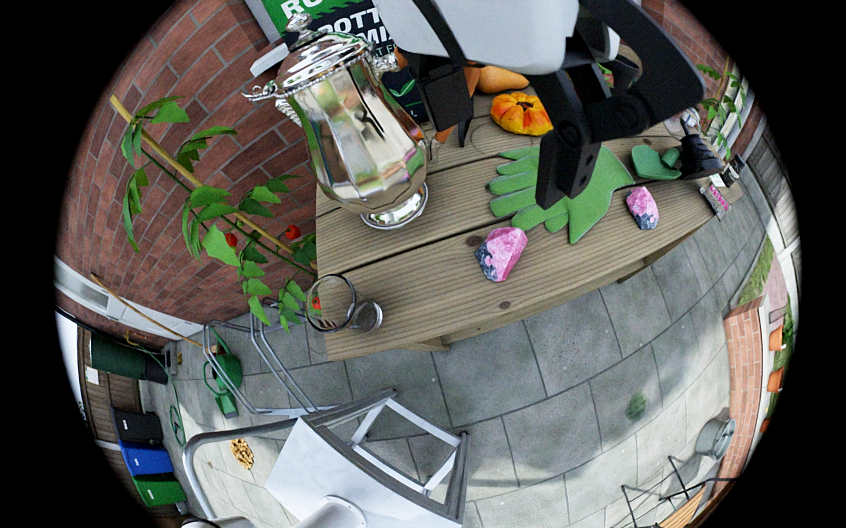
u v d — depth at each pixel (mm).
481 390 944
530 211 247
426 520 284
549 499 650
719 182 187
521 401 889
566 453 738
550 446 774
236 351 1254
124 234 328
